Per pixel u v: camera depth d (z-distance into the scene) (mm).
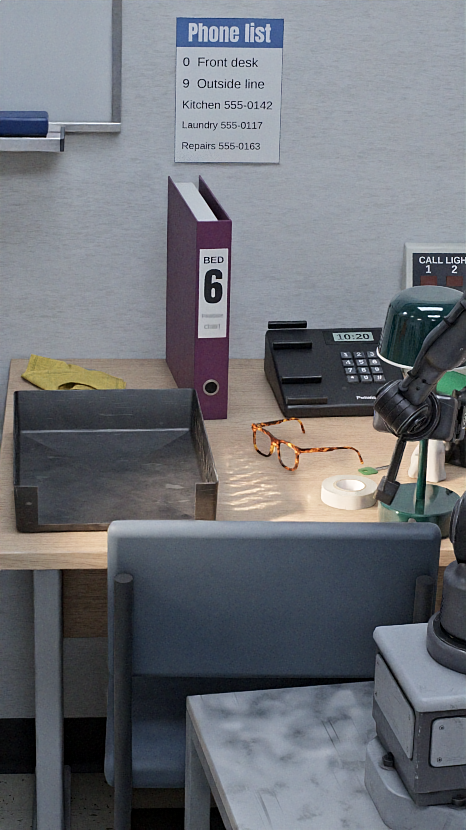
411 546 2383
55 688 2973
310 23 2955
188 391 2800
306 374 2940
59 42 2926
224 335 2825
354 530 2376
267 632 2434
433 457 2657
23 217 3030
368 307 3119
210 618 2422
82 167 3009
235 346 3127
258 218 3056
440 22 2968
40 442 2760
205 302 2803
